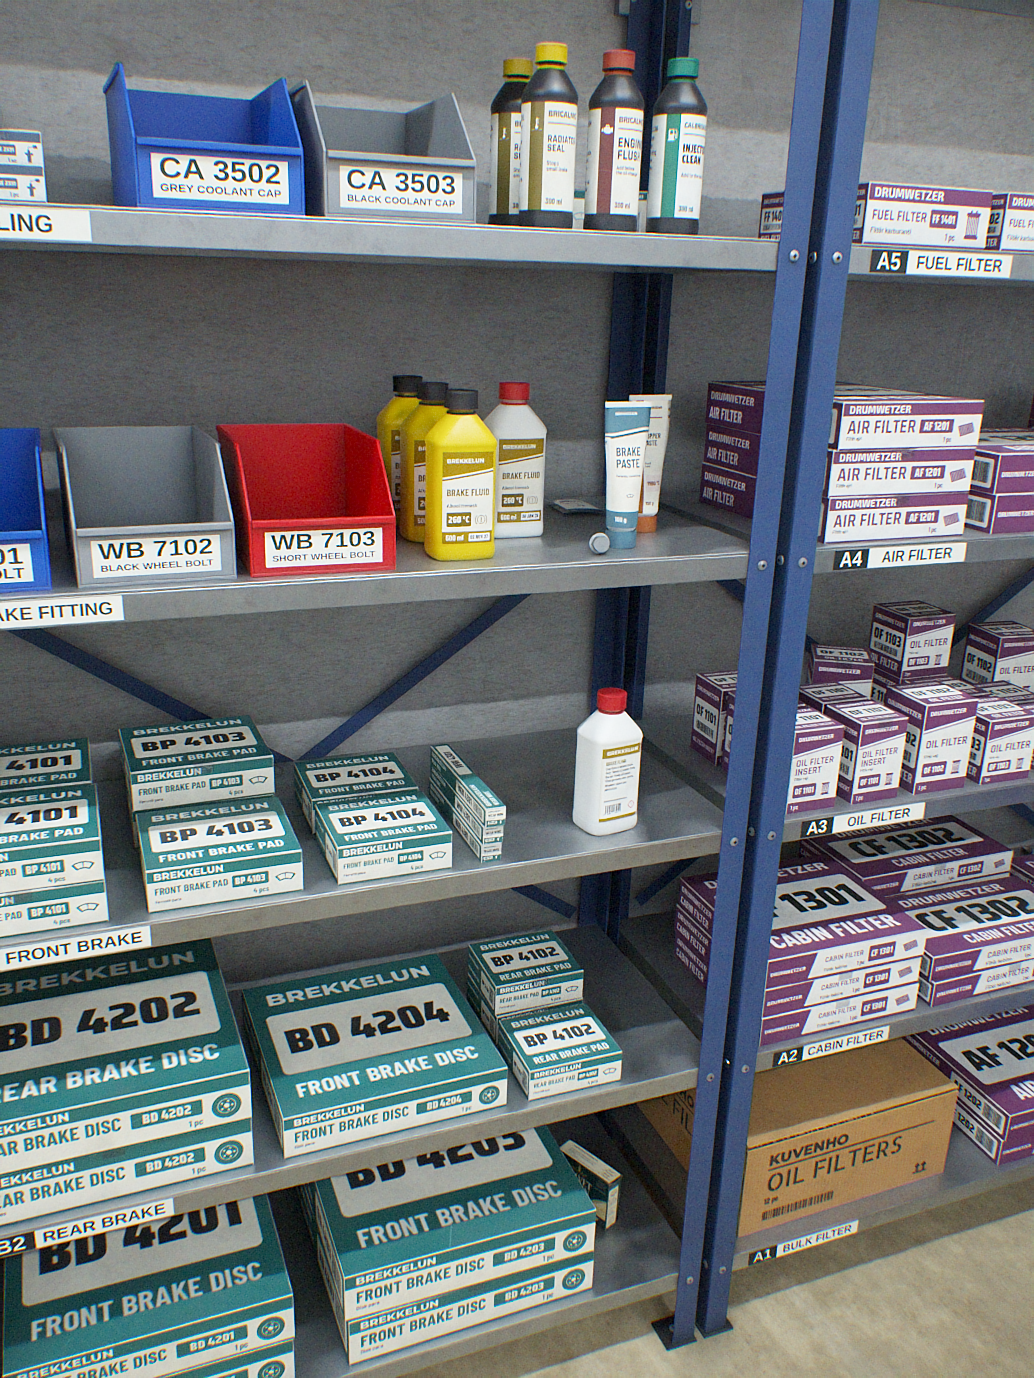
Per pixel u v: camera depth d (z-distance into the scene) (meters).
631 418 1.314
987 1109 1.949
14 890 1.175
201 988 1.493
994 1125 1.937
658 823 1.485
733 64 1.580
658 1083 1.570
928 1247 1.946
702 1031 1.567
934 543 1.448
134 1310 1.443
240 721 1.506
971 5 1.649
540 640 1.753
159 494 1.330
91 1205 1.323
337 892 1.296
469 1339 1.593
